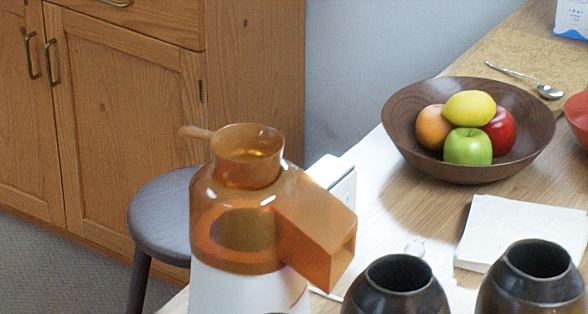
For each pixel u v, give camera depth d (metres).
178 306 1.861
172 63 2.966
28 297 3.366
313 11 3.234
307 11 3.244
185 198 2.574
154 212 2.533
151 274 3.434
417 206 2.063
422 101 2.229
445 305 1.476
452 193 2.092
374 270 1.519
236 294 1.638
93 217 3.396
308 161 3.470
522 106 2.204
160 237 2.466
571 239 1.953
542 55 2.449
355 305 1.468
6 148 3.468
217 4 2.901
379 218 2.036
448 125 2.137
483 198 2.038
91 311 3.321
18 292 3.383
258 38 3.083
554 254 1.533
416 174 2.136
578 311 1.482
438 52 3.081
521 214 2.004
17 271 3.453
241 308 1.646
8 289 3.392
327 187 1.878
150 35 2.966
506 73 2.394
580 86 2.356
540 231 1.969
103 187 3.319
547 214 2.004
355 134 3.336
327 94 3.329
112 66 3.099
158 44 2.964
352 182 1.923
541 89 2.333
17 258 3.498
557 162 2.167
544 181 2.121
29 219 3.621
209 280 1.647
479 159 2.079
